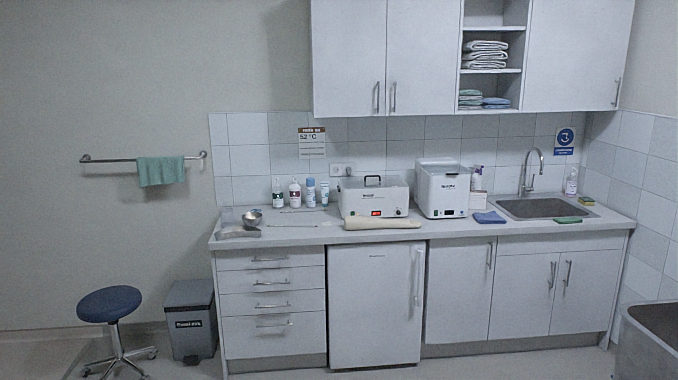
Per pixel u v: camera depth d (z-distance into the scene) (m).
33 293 2.923
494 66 2.515
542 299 2.661
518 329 2.705
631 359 1.956
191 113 2.700
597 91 2.569
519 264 2.577
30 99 2.587
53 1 2.457
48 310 2.967
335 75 2.398
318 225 2.535
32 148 2.665
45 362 2.784
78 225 2.825
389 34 2.365
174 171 2.665
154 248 2.918
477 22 2.685
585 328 2.753
